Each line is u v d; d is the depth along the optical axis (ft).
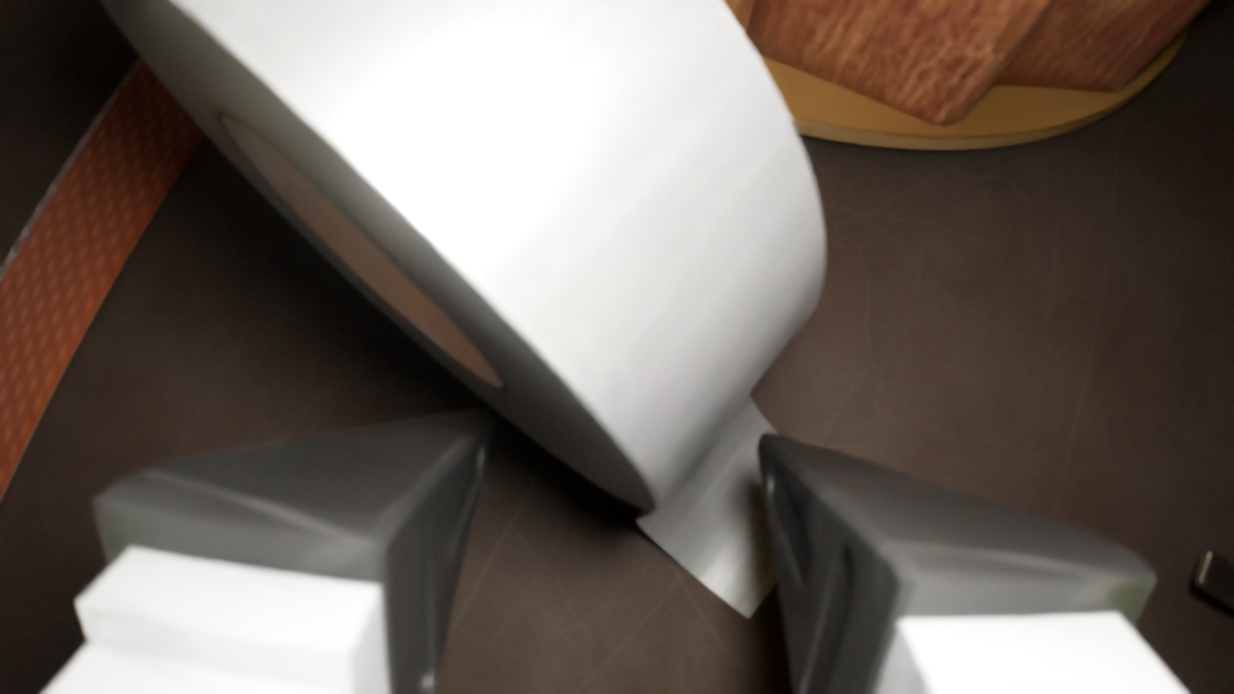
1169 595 0.520
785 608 0.297
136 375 0.508
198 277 0.534
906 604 0.189
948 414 0.549
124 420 0.498
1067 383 0.564
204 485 0.196
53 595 0.457
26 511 0.471
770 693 0.483
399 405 0.520
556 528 0.504
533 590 0.491
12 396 0.490
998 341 0.569
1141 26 0.513
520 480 0.512
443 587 0.265
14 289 0.514
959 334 0.568
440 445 0.286
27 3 0.596
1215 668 0.504
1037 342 0.572
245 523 0.179
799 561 0.294
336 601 0.174
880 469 0.313
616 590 0.496
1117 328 0.582
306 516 0.186
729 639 0.492
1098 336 0.578
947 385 0.555
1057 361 0.569
